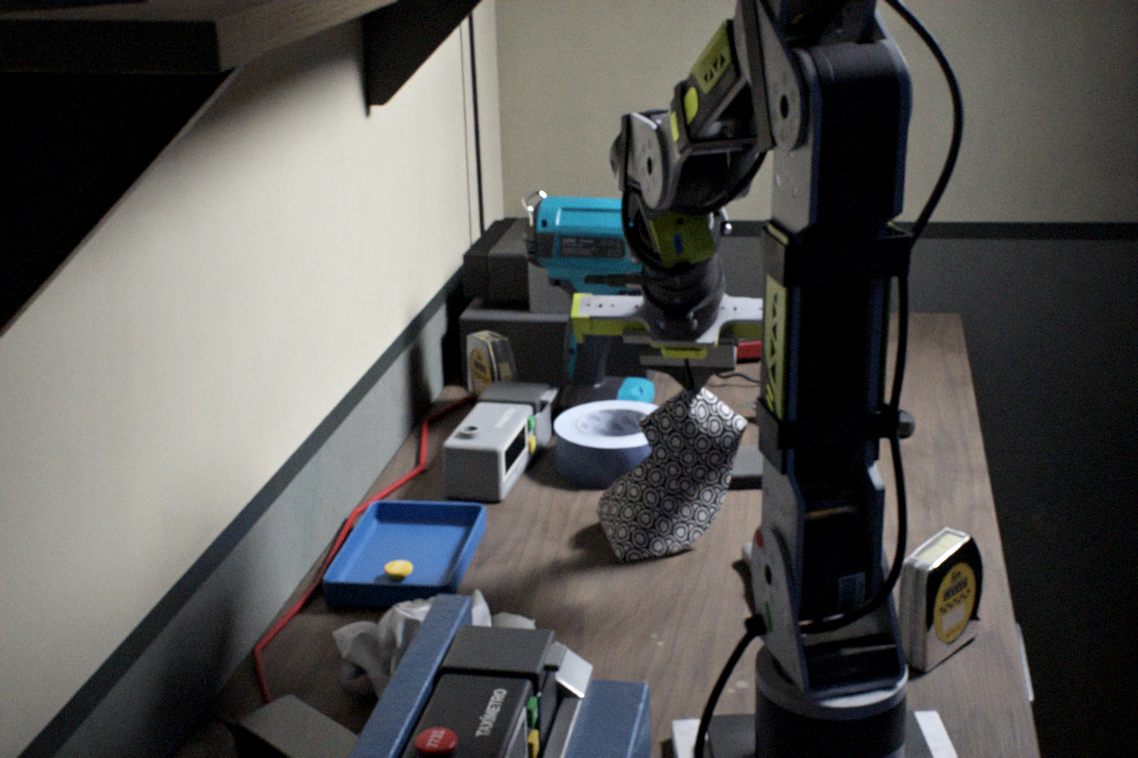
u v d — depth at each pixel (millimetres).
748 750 1010
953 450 1540
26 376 890
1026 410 1992
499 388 1585
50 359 915
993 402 1997
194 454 1113
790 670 938
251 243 1206
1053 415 1987
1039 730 2113
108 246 980
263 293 1232
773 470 944
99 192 783
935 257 1958
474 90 1824
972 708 1104
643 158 1111
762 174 1971
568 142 2008
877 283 900
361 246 1470
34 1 726
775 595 949
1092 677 2077
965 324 1975
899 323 908
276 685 1166
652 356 1247
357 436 1471
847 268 888
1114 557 2025
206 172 1122
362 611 1269
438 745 863
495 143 1998
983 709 1103
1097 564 2032
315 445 1358
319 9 771
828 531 946
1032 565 2049
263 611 1250
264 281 1234
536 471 1527
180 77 757
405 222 1611
